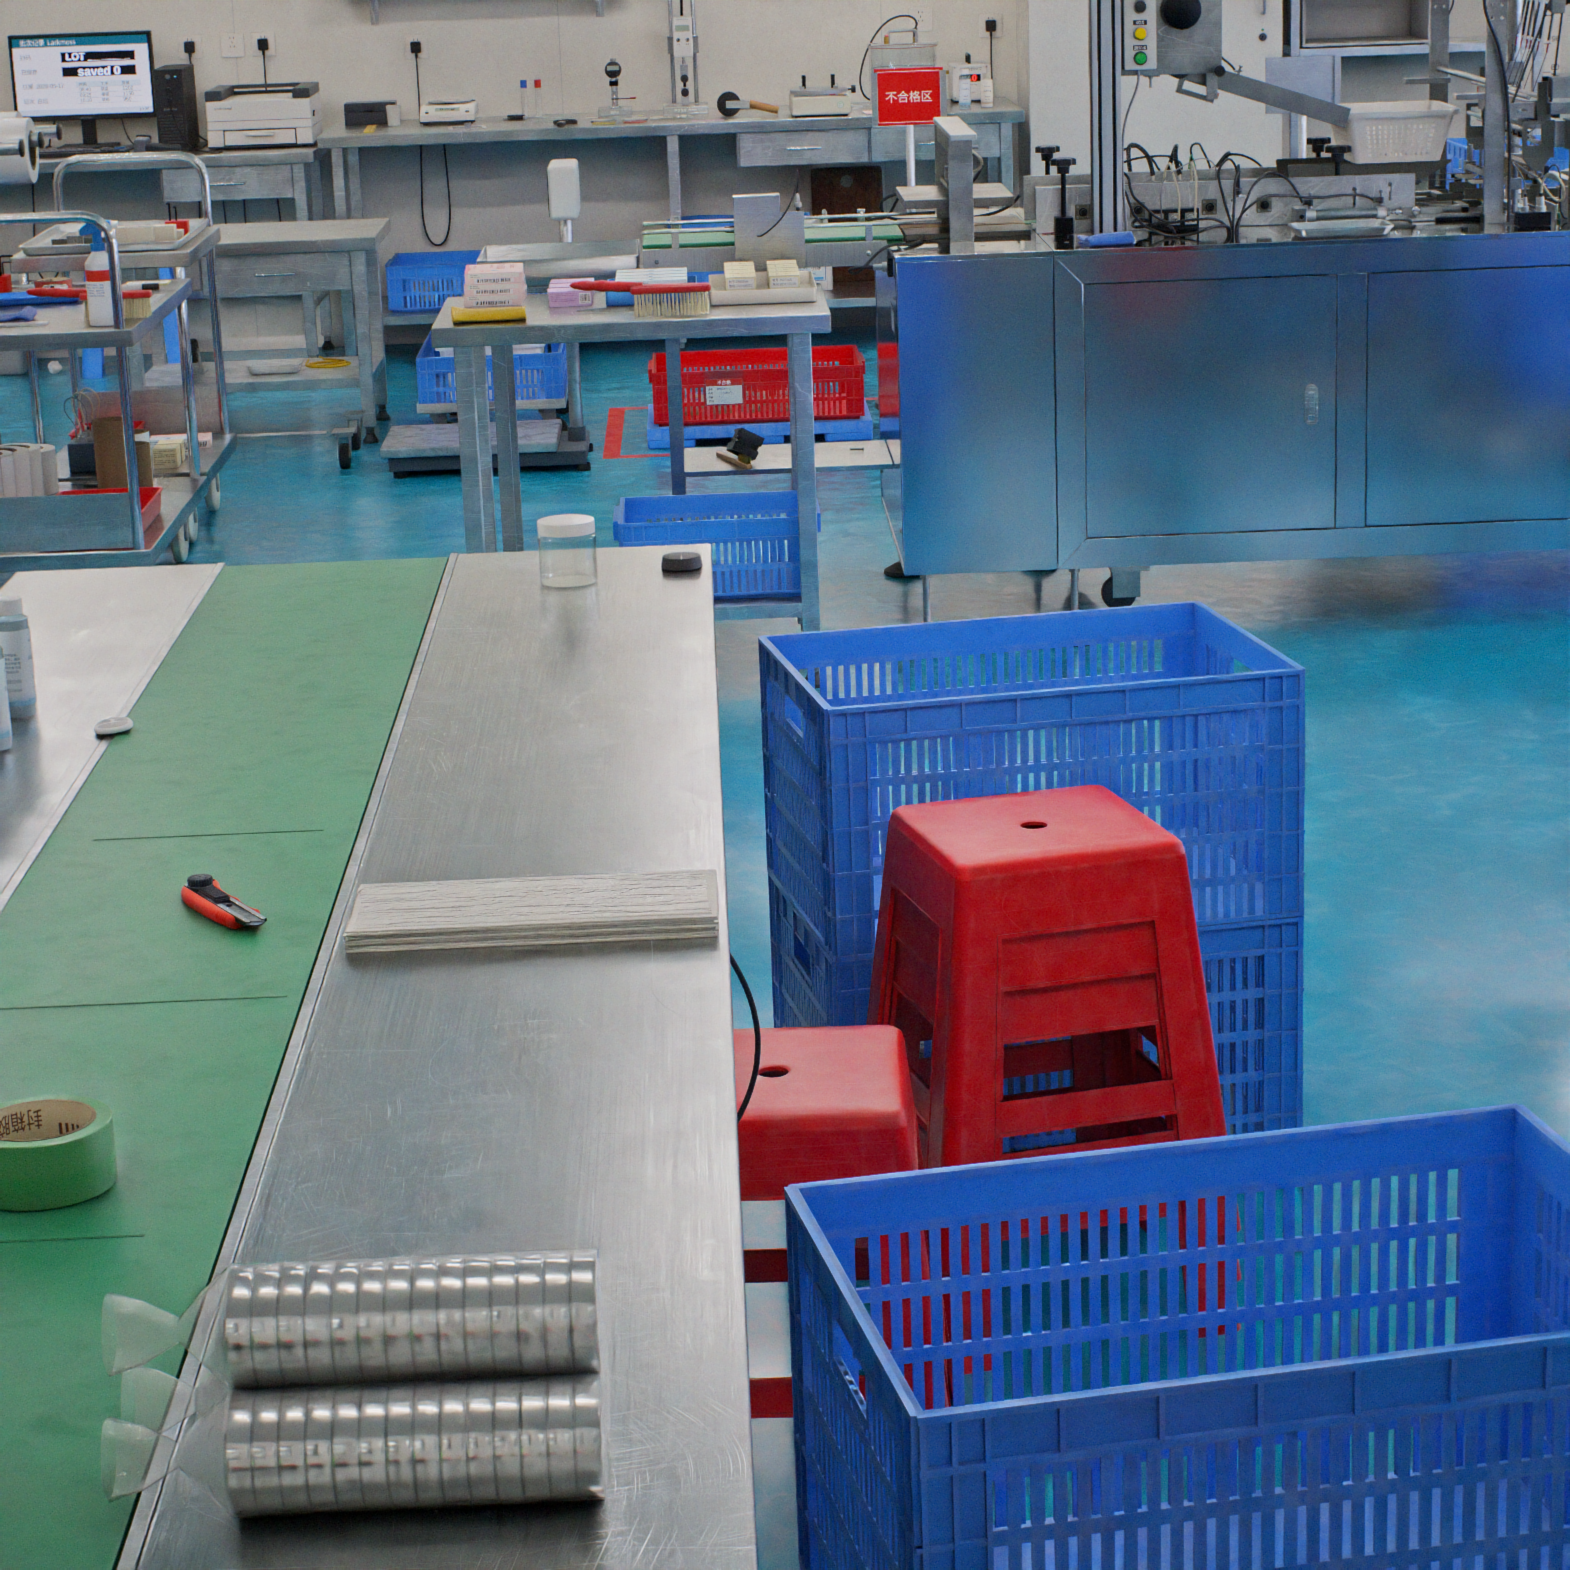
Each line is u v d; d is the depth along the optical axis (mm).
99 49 11878
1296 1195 4315
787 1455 3665
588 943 2919
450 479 9565
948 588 7924
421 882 3046
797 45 12123
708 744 3559
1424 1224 2782
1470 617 7442
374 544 8684
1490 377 7185
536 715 3706
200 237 8812
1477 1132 2769
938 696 4606
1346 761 6324
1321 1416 2329
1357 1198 4299
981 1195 2692
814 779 4262
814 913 4343
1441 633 7304
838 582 8033
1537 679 6880
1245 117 11777
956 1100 3781
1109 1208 2719
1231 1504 2331
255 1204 2374
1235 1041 4367
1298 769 4288
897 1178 2672
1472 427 7212
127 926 3007
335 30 12056
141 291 7715
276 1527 1910
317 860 3186
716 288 7204
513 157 12194
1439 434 7214
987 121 11525
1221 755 4263
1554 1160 2701
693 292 6844
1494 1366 2348
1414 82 7717
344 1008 2776
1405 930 5340
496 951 2907
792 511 7288
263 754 3576
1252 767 4276
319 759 3548
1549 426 7217
